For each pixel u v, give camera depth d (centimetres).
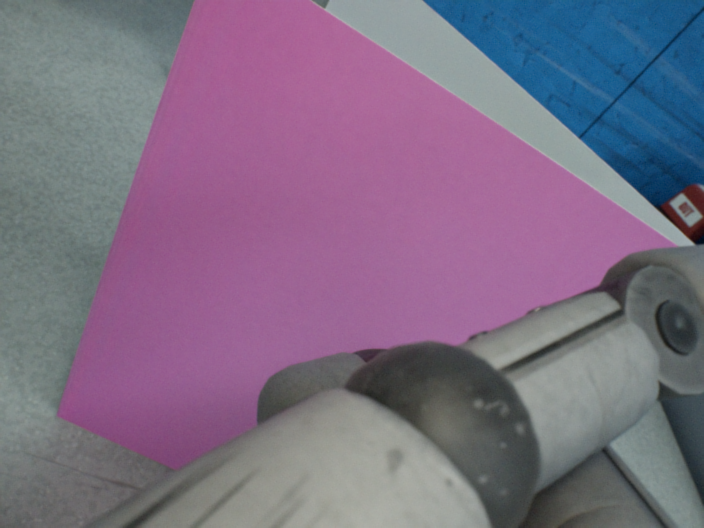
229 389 16.7
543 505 5.2
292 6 9.3
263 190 11.8
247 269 13.4
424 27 13.7
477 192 10.9
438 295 12.8
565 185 10.5
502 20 49.8
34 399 19.6
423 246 12.0
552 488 5.3
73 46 34.8
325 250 12.6
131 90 34.9
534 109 12.8
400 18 14.0
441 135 10.3
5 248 23.0
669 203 57.2
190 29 9.8
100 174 28.7
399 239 12.0
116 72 35.3
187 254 13.4
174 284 14.1
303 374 7.6
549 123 12.6
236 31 9.7
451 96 9.8
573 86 53.5
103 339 16.2
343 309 13.6
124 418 18.9
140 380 17.2
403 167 10.9
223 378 16.4
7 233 23.5
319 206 11.8
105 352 16.6
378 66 9.7
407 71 9.7
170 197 12.4
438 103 9.9
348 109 10.3
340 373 7.8
